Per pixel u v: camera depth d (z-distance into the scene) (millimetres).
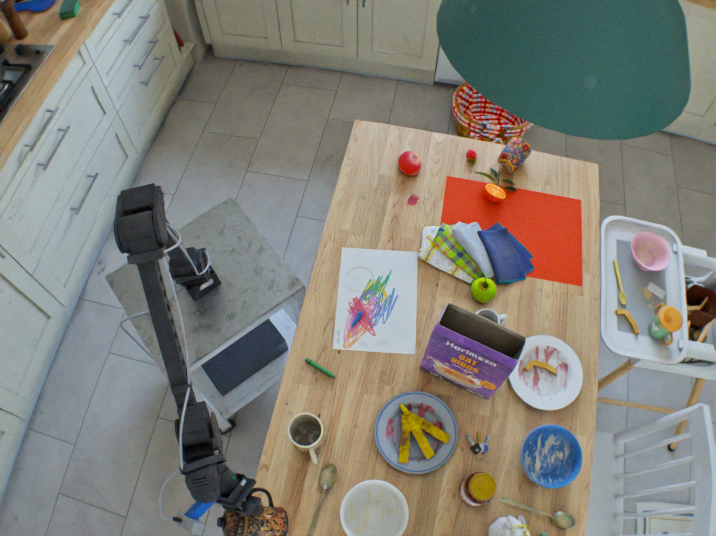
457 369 1254
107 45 2027
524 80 524
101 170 2215
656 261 1515
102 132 2147
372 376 1370
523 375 1357
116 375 2147
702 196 2518
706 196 2518
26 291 1850
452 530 1195
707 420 1162
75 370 2157
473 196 1614
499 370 1146
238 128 2732
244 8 2583
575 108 517
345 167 1669
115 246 2427
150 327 1445
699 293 1578
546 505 1212
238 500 1048
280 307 1504
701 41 2115
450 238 1495
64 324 2236
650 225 1569
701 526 1080
